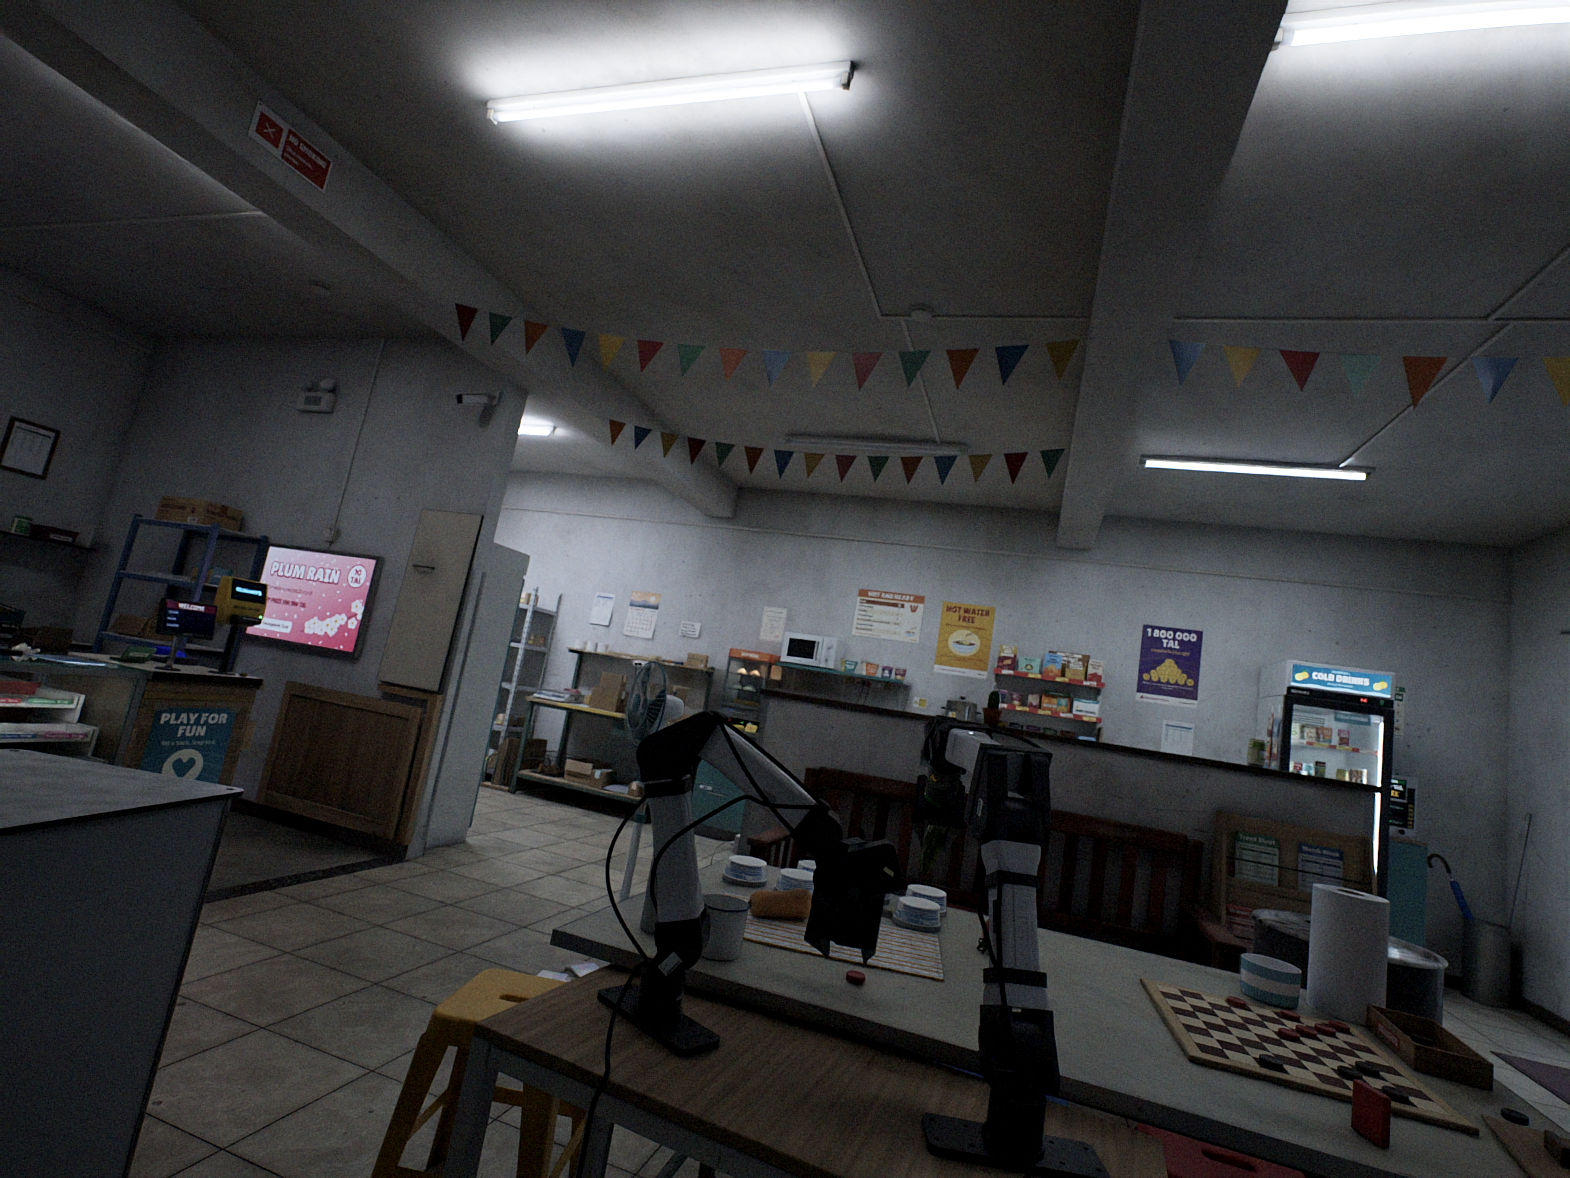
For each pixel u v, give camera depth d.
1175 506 5.503
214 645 4.652
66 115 2.978
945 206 2.688
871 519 6.545
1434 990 2.047
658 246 3.239
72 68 2.251
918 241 2.915
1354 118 2.055
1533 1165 0.934
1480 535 5.061
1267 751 5.004
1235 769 3.133
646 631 6.938
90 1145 1.106
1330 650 5.377
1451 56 1.840
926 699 6.119
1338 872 2.904
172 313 4.893
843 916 1.075
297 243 3.705
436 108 2.600
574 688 6.991
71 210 3.742
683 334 4.043
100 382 5.102
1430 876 4.965
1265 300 2.915
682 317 3.852
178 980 1.216
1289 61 1.921
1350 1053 1.225
